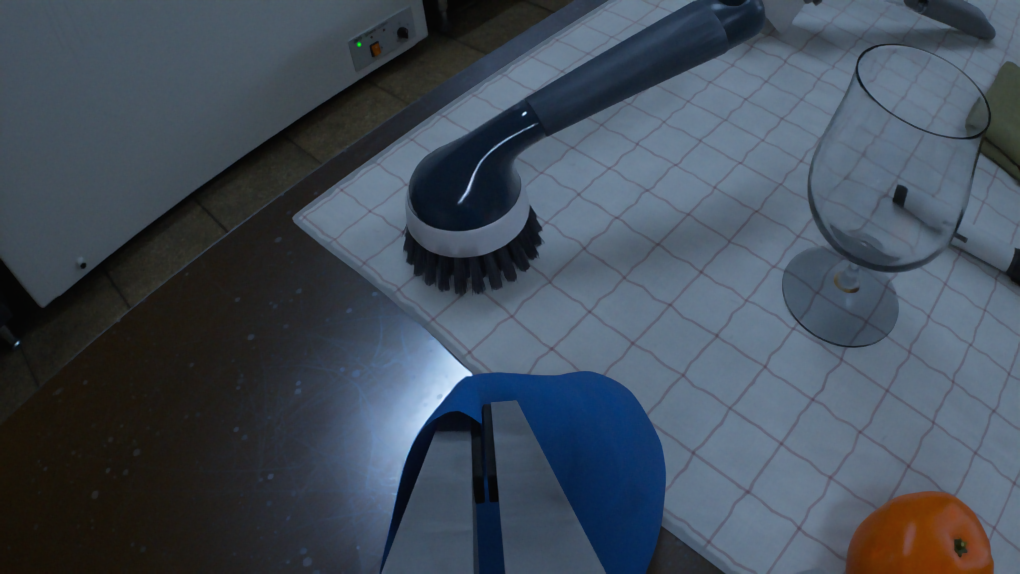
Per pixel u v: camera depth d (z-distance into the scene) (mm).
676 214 399
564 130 451
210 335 373
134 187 1504
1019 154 385
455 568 105
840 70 477
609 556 241
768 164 420
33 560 292
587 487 220
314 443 329
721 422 319
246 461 325
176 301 390
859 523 281
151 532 303
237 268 401
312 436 331
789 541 280
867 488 290
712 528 288
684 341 347
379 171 440
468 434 152
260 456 326
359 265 394
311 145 1797
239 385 352
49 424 343
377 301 378
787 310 353
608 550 239
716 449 311
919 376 322
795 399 322
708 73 480
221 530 303
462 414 163
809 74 471
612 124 451
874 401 316
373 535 299
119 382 357
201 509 310
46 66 1171
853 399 318
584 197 413
